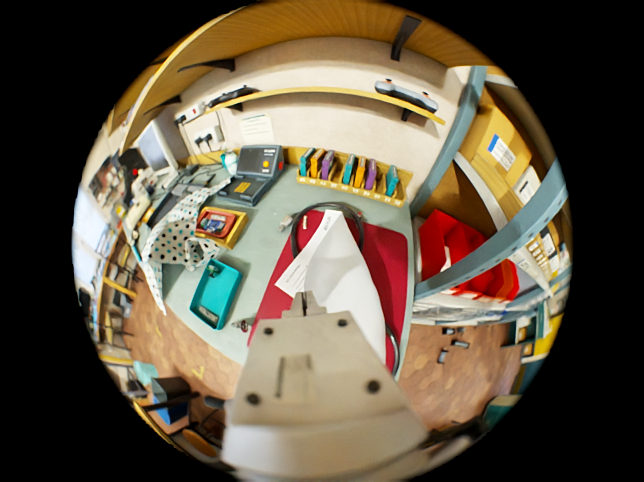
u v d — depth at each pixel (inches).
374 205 15.28
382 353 6.92
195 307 8.76
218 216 12.56
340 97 10.44
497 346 23.71
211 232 11.74
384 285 10.82
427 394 23.37
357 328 2.90
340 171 17.84
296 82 9.26
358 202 15.36
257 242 12.43
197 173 19.70
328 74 8.03
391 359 7.82
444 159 10.80
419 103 6.52
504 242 3.65
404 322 9.32
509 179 5.45
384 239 13.00
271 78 8.64
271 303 9.85
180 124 11.47
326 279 8.05
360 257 9.73
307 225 13.43
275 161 14.94
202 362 27.59
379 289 10.66
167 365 20.57
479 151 6.35
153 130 7.21
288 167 18.61
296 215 14.08
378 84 6.11
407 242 12.95
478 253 5.89
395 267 11.62
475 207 13.83
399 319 9.41
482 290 11.52
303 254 11.59
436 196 16.22
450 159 10.37
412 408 21.14
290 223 13.57
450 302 13.40
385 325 8.84
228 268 10.85
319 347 2.42
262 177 16.13
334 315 3.54
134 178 16.32
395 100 6.67
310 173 15.95
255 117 13.78
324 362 2.02
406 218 14.64
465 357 27.91
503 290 11.13
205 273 9.99
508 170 4.90
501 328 28.59
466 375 22.56
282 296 10.17
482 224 15.16
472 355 27.23
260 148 14.63
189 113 10.15
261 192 14.90
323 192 15.92
